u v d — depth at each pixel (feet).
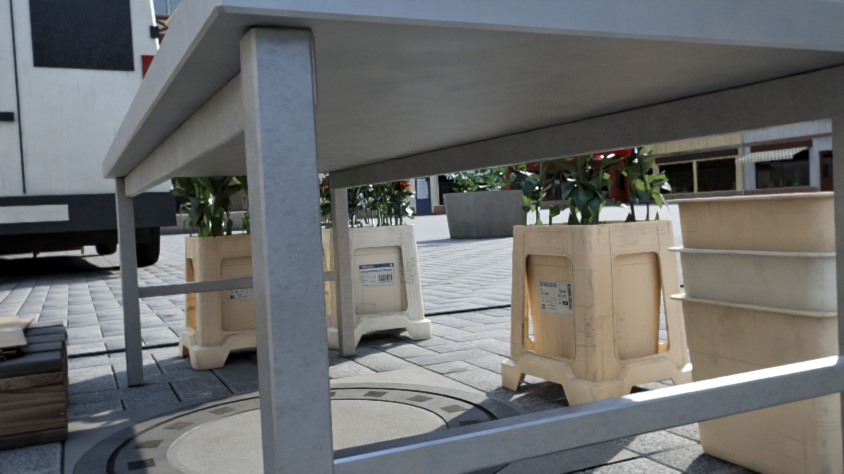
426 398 4.855
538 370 4.678
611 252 4.388
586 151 3.195
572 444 1.708
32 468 3.849
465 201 28.773
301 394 1.414
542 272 4.807
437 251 21.551
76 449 4.147
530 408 4.505
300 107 1.408
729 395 1.912
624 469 3.401
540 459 3.603
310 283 1.419
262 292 1.413
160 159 3.385
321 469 1.432
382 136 3.525
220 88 2.023
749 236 3.179
